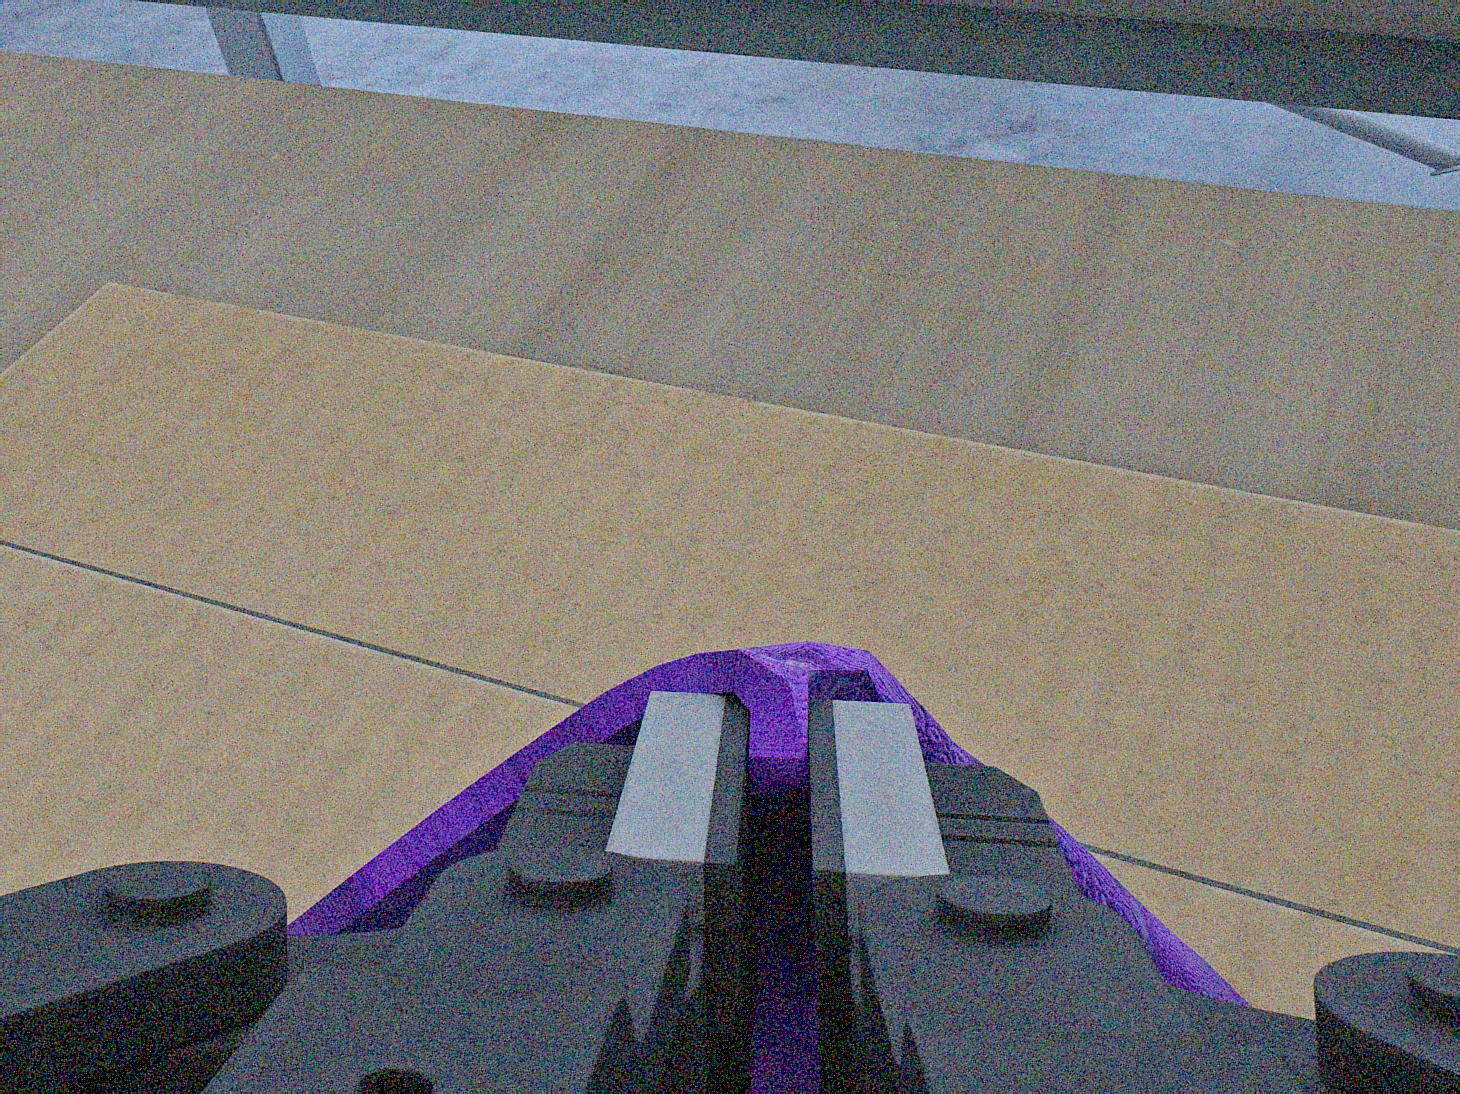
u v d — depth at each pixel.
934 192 0.476
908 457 0.381
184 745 0.341
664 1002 0.081
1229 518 0.352
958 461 0.378
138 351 0.460
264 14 1.407
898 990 0.079
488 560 0.373
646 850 0.098
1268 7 0.488
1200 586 0.337
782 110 1.891
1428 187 1.596
